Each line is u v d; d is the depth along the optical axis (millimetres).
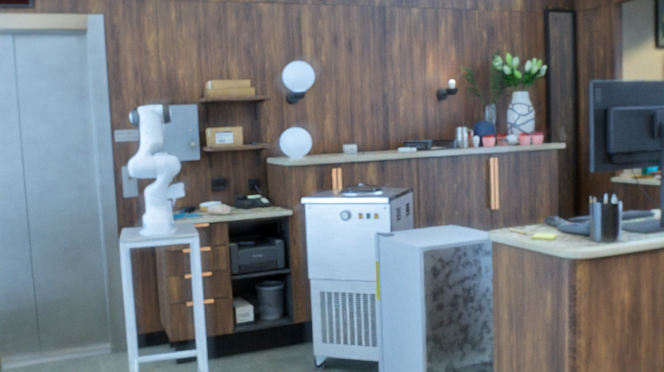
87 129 4247
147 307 4375
